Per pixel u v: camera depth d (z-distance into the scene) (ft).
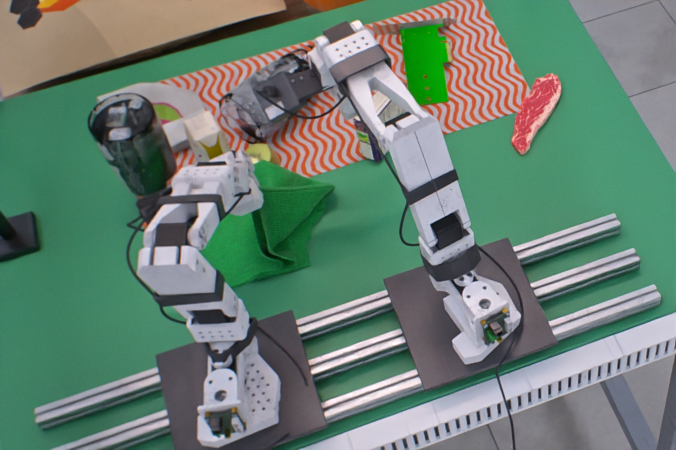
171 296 3.131
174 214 3.170
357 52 3.441
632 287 3.966
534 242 4.018
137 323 3.913
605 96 4.560
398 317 3.806
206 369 3.693
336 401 3.630
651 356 3.910
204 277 3.049
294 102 3.584
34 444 3.628
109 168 4.369
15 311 3.955
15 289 4.015
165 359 3.720
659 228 4.129
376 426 3.654
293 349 3.734
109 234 4.164
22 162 4.398
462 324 3.701
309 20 4.886
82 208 4.245
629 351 3.813
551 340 3.736
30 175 4.355
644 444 5.913
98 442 3.567
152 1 5.171
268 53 4.755
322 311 3.855
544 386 3.755
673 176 4.285
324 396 3.717
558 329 3.785
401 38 4.719
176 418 3.581
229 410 3.347
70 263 4.083
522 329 3.765
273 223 4.002
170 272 2.962
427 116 3.279
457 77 4.641
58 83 5.326
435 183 3.374
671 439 5.122
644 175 4.291
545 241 4.023
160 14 5.176
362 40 3.467
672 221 4.148
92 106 4.583
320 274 4.029
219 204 3.211
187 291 3.118
